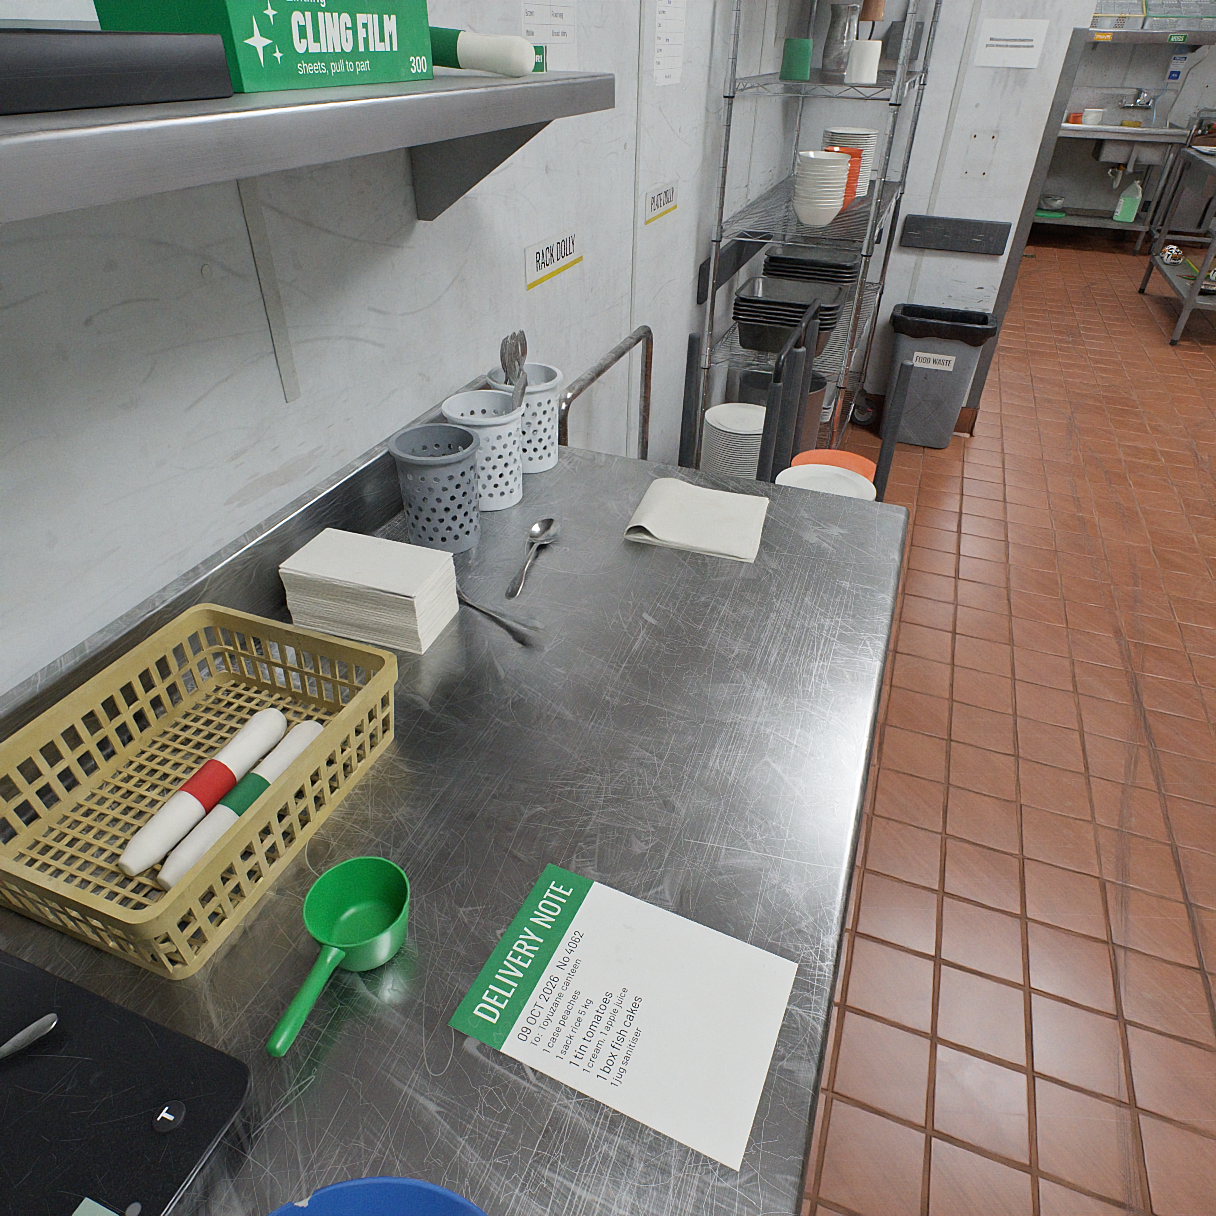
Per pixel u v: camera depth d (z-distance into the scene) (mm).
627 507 1172
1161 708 2187
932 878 1731
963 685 2249
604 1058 543
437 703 825
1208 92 6619
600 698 836
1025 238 3179
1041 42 2849
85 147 402
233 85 579
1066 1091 1386
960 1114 1353
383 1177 425
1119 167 6755
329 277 965
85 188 406
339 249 970
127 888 639
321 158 553
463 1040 552
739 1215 473
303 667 794
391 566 886
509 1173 488
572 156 1504
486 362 1370
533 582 1009
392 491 1115
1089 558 2814
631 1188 483
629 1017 566
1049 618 2518
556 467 1274
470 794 728
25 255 636
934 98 3042
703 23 2033
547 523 1113
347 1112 514
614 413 2051
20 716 672
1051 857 1781
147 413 771
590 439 1928
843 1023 1473
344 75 666
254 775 693
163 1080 497
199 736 776
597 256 1722
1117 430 3750
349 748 710
